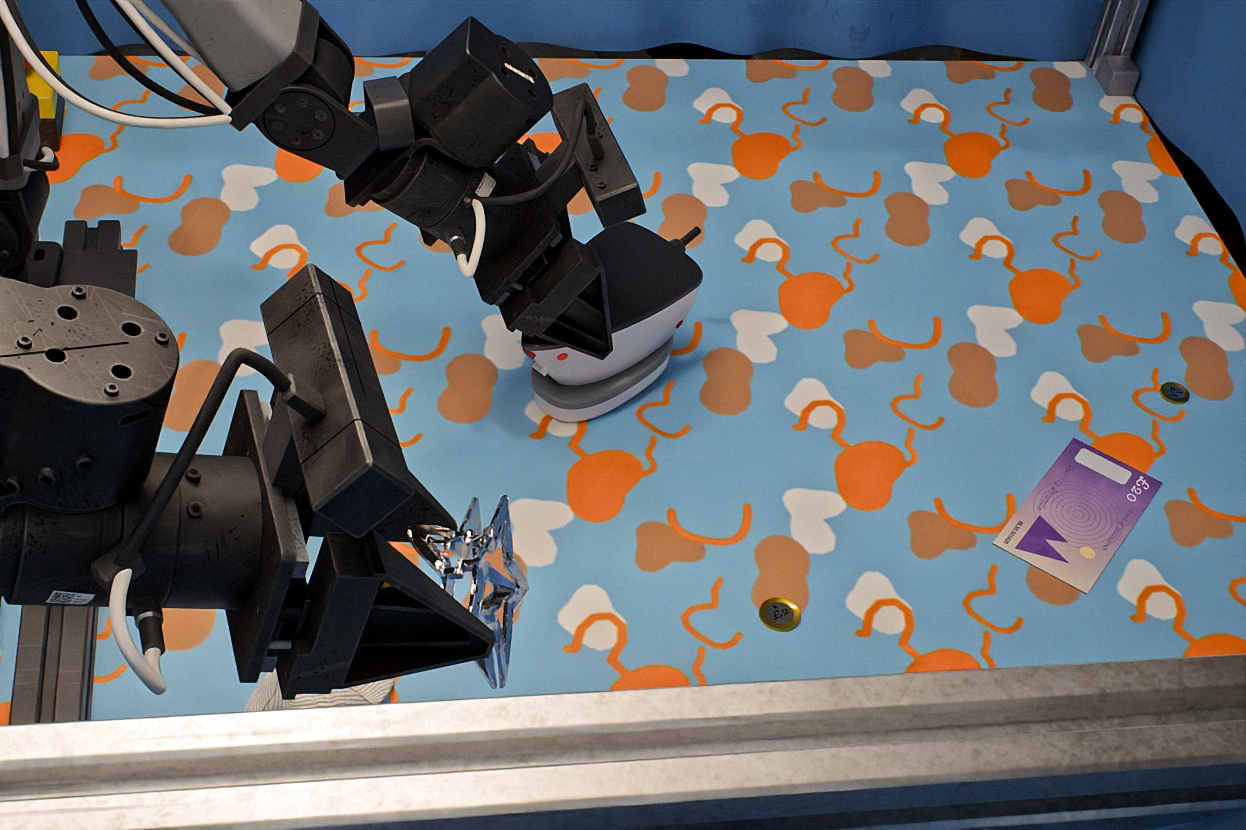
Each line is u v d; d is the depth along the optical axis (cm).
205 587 70.4
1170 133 166.0
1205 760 40.0
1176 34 163.4
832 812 39.0
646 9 165.0
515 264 117.3
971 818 40.4
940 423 135.1
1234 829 39.2
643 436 130.8
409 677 112.9
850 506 127.8
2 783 37.0
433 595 72.8
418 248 143.6
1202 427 137.9
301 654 70.7
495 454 127.9
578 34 165.9
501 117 109.6
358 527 66.4
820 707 39.8
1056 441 135.0
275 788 36.9
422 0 160.3
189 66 158.4
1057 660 119.5
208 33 105.0
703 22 168.0
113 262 131.4
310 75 107.5
